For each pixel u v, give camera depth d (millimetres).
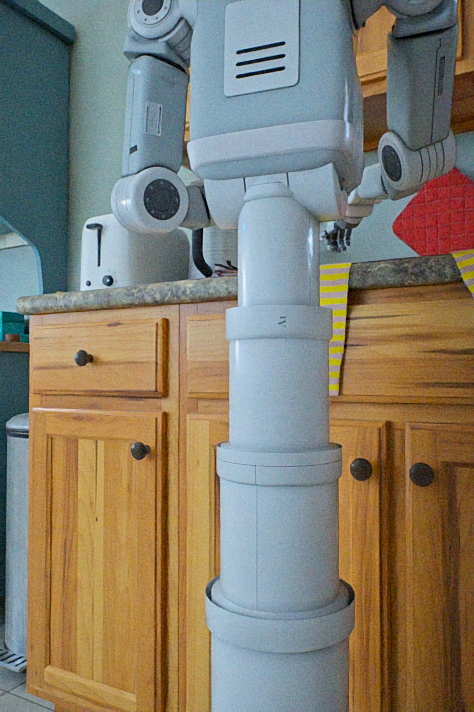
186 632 979
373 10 637
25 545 1470
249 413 601
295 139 575
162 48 696
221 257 1244
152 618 1008
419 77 678
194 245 1190
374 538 818
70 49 2033
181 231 1411
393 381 810
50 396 1176
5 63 1793
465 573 764
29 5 1845
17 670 1378
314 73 574
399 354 807
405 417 821
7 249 2173
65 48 2008
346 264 847
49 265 1932
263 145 586
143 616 1018
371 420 832
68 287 2009
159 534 1011
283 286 603
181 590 1004
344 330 841
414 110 708
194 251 1190
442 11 627
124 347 1055
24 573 1469
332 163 582
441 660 769
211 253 1248
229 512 606
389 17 1144
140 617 1021
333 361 845
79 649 1102
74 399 1142
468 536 763
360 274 833
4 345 1727
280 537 576
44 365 1158
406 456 804
